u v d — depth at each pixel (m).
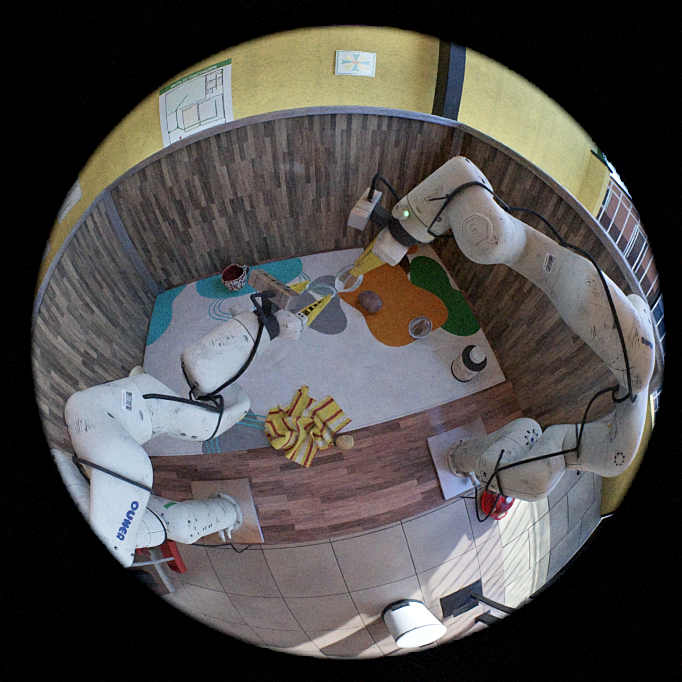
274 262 1.015
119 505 0.093
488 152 0.556
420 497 0.595
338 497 0.595
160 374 0.737
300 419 0.663
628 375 0.112
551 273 0.239
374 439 0.682
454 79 0.403
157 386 0.239
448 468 0.627
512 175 0.512
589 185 0.835
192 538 0.282
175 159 0.487
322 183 0.777
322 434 0.654
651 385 0.147
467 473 0.589
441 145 0.686
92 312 0.457
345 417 0.709
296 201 0.817
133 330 0.722
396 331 0.863
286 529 0.536
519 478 0.285
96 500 0.069
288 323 0.394
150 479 0.149
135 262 0.728
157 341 0.804
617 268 0.262
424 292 0.959
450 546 0.997
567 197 0.337
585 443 0.219
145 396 0.211
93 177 0.332
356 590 0.856
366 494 0.601
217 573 0.810
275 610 0.705
